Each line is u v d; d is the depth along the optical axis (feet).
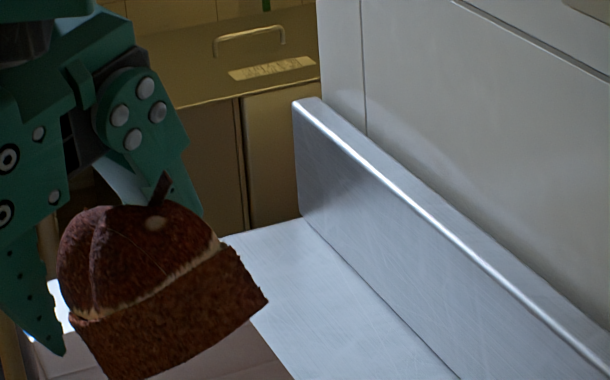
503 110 1.422
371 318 1.713
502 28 1.380
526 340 1.367
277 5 8.928
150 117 1.049
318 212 1.917
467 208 1.566
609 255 1.278
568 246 1.353
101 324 1.100
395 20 1.639
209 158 7.275
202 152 7.242
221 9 8.769
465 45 1.472
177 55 7.875
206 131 7.200
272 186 7.516
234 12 8.817
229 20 8.451
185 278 1.073
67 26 0.997
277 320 1.725
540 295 1.359
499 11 1.378
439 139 1.597
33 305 1.096
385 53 1.693
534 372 1.366
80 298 1.155
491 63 1.423
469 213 1.564
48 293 1.105
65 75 0.990
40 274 1.082
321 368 1.612
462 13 1.460
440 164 1.611
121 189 1.190
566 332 1.290
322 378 1.591
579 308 1.332
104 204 8.371
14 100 0.937
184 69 7.631
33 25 0.930
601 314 1.318
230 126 7.249
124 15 8.501
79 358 1.667
